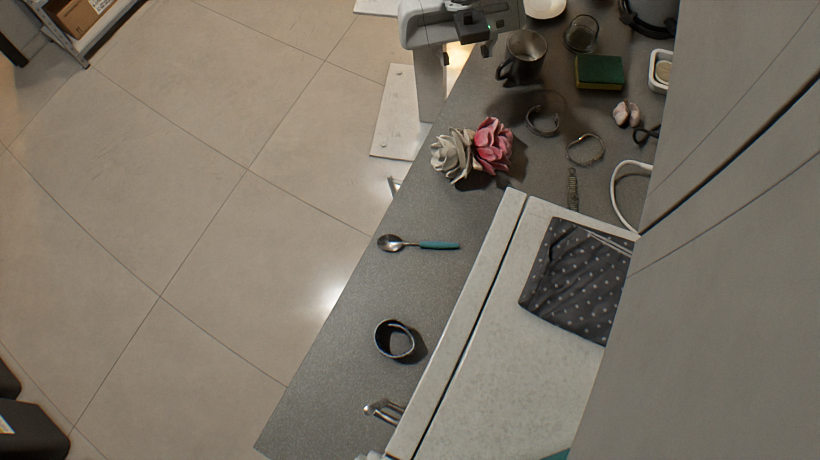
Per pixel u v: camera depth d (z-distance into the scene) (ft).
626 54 3.399
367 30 7.384
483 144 2.638
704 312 0.510
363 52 7.101
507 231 1.779
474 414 1.316
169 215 5.349
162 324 4.428
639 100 3.132
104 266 4.821
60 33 6.259
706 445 0.343
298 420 1.883
